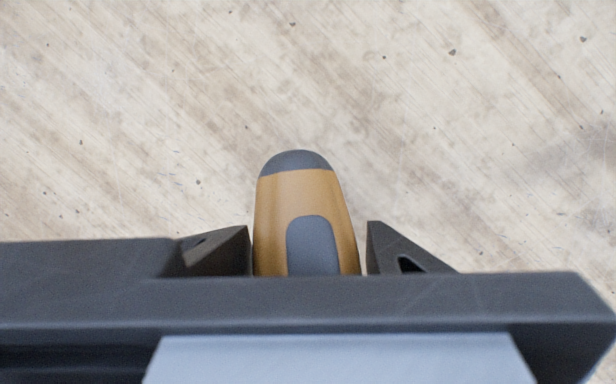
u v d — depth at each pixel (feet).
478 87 0.403
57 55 0.450
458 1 0.381
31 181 0.506
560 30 0.377
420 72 0.405
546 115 0.402
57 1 0.431
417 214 0.453
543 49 0.384
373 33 0.400
